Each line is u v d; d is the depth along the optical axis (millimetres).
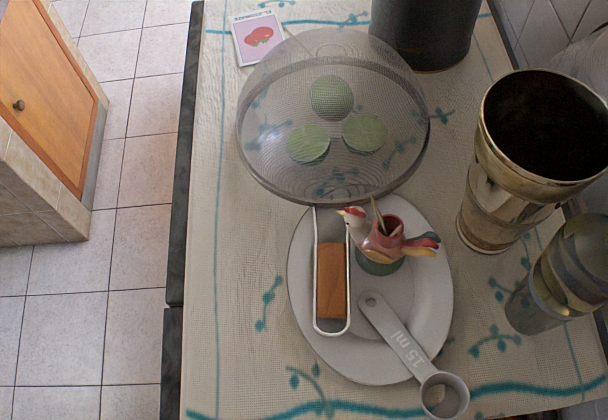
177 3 2256
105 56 2109
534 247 416
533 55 674
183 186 462
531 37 672
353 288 402
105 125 1921
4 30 1225
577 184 270
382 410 355
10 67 1254
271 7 571
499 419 714
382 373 358
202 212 445
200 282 413
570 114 324
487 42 535
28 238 1621
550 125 342
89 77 1790
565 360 367
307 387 368
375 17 495
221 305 403
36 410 1399
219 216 443
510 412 351
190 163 474
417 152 428
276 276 414
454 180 452
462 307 395
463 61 522
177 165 474
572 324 382
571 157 336
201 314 400
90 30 2200
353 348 368
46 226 1551
